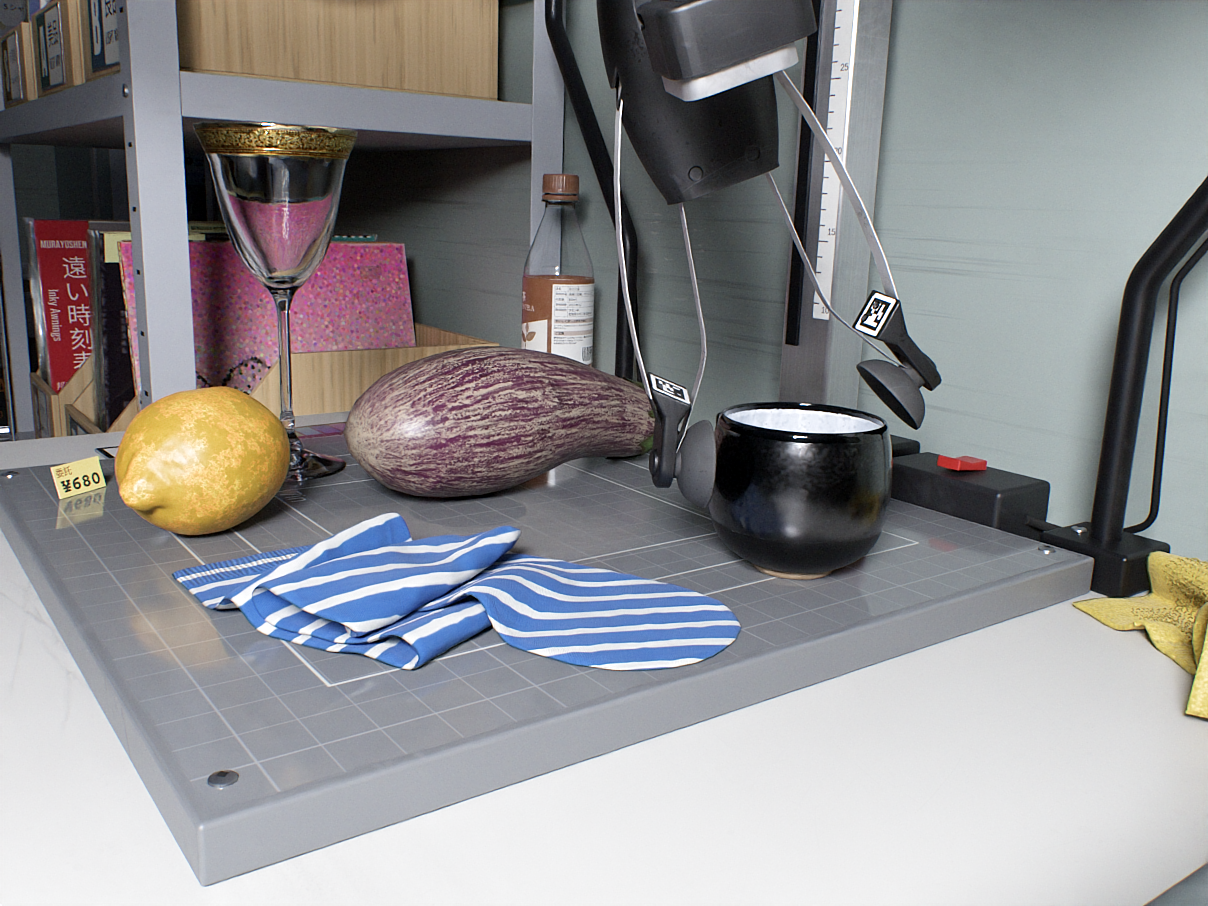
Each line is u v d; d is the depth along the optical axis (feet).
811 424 1.774
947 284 2.395
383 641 1.332
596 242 3.448
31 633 1.519
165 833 1.059
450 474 1.882
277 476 1.773
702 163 1.435
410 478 1.877
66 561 1.619
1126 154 2.041
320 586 1.361
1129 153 2.036
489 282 4.024
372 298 4.096
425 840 1.062
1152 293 1.760
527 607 1.443
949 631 1.597
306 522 1.851
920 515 2.022
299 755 1.084
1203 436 1.982
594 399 2.106
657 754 1.243
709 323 3.051
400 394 1.860
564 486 2.143
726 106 1.407
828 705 1.381
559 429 2.004
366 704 1.197
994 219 2.283
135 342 3.612
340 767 1.063
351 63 3.265
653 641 1.377
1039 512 2.045
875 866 1.044
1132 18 2.004
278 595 1.329
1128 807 1.164
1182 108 1.949
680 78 1.189
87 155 9.409
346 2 3.218
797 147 2.307
